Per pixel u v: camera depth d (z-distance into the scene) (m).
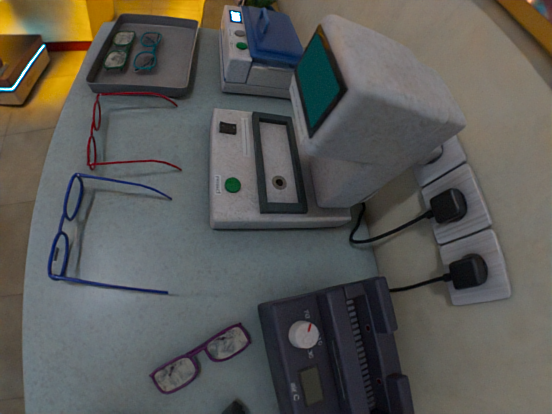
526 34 0.172
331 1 0.528
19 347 0.660
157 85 0.411
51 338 0.212
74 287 0.249
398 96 0.152
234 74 0.418
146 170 0.347
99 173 0.318
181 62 0.454
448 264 0.282
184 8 1.889
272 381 0.288
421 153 0.243
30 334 0.202
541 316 0.168
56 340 0.214
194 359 0.269
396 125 0.178
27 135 1.007
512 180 0.212
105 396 0.210
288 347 0.251
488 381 0.206
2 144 0.928
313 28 0.620
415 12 0.312
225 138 0.364
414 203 0.351
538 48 0.164
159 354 0.257
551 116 0.165
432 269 0.314
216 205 0.318
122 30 0.439
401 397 0.212
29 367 0.186
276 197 0.353
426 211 0.329
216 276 0.324
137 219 0.315
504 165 0.220
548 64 0.159
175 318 0.283
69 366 0.208
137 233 0.308
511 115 0.207
